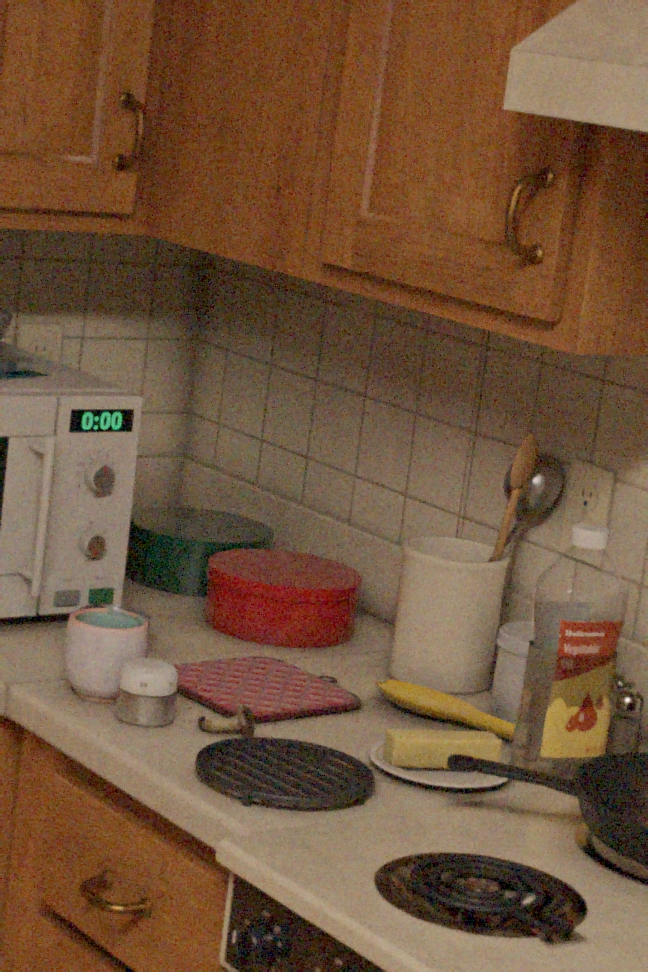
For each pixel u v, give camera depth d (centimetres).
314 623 275.7
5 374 272.4
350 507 300.3
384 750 234.9
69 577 270.9
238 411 320.3
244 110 266.2
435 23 235.3
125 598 288.5
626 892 208.7
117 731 236.1
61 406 264.7
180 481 330.2
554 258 221.7
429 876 203.7
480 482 279.4
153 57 278.4
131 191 278.5
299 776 224.2
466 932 194.4
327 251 250.7
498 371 276.3
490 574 262.5
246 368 318.5
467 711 255.1
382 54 242.8
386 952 189.7
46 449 260.0
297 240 258.5
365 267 245.4
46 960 243.0
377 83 243.4
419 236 238.0
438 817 222.3
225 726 238.2
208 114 272.2
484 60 229.3
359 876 204.4
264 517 313.7
